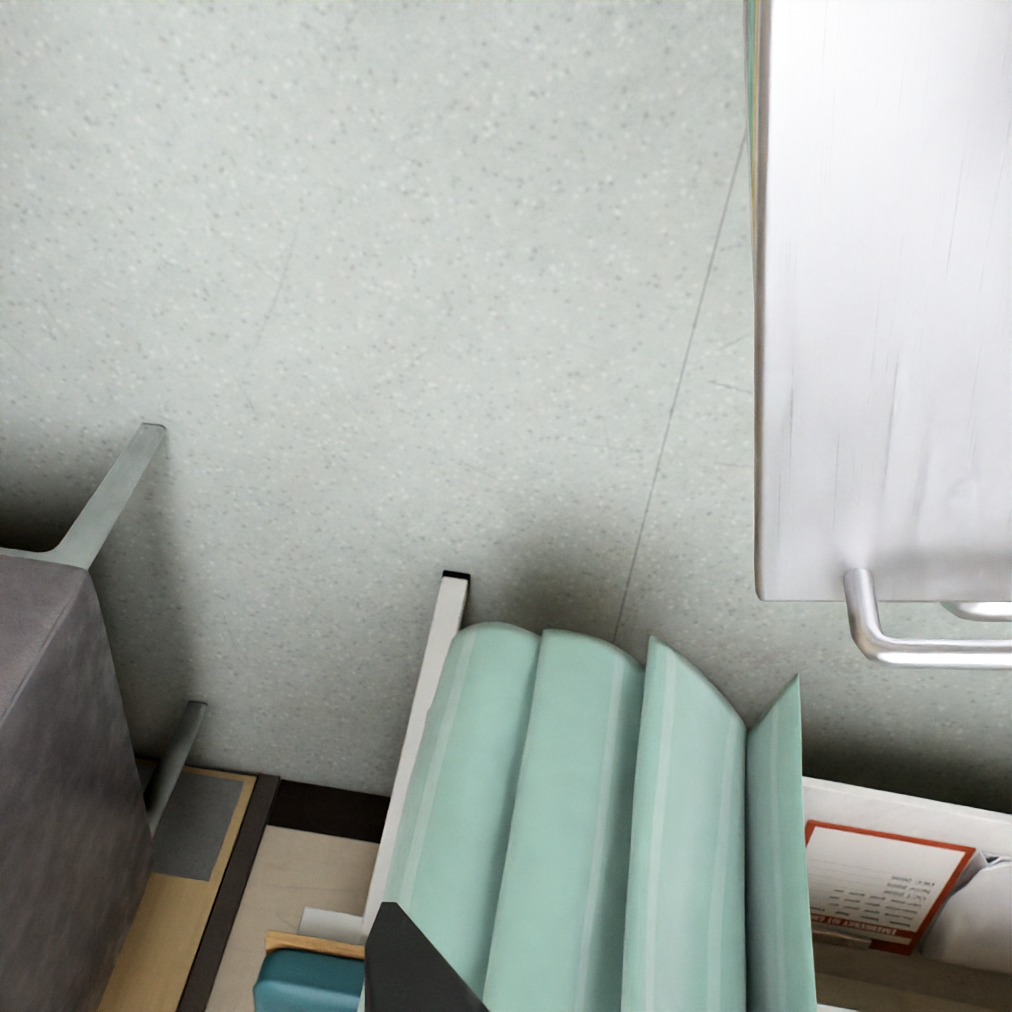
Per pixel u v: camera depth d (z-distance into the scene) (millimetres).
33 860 1359
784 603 1700
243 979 1943
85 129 1336
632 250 1339
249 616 1897
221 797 2167
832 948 1864
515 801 1152
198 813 2140
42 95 1316
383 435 1586
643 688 1333
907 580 408
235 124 1304
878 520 391
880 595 415
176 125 1316
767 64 295
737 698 1864
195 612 1909
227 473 1679
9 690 1263
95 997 1682
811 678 1805
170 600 1897
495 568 1737
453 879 1078
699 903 1187
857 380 354
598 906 1111
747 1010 1208
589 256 1352
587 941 1077
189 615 1917
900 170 308
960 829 1600
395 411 1554
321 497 1686
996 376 347
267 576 1823
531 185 1301
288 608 1870
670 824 1168
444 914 1049
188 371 1558
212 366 1546
